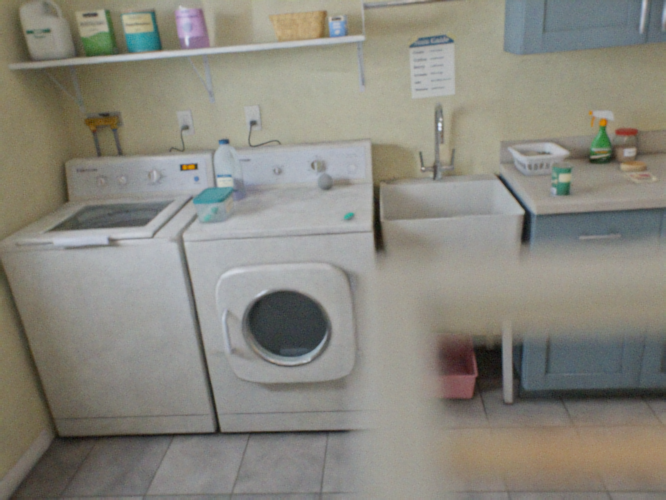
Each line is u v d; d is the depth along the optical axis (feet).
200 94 8.360
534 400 7.870
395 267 0.911
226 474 7.039
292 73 8.155
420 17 7.761
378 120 8.323
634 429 7.197
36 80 8.029
